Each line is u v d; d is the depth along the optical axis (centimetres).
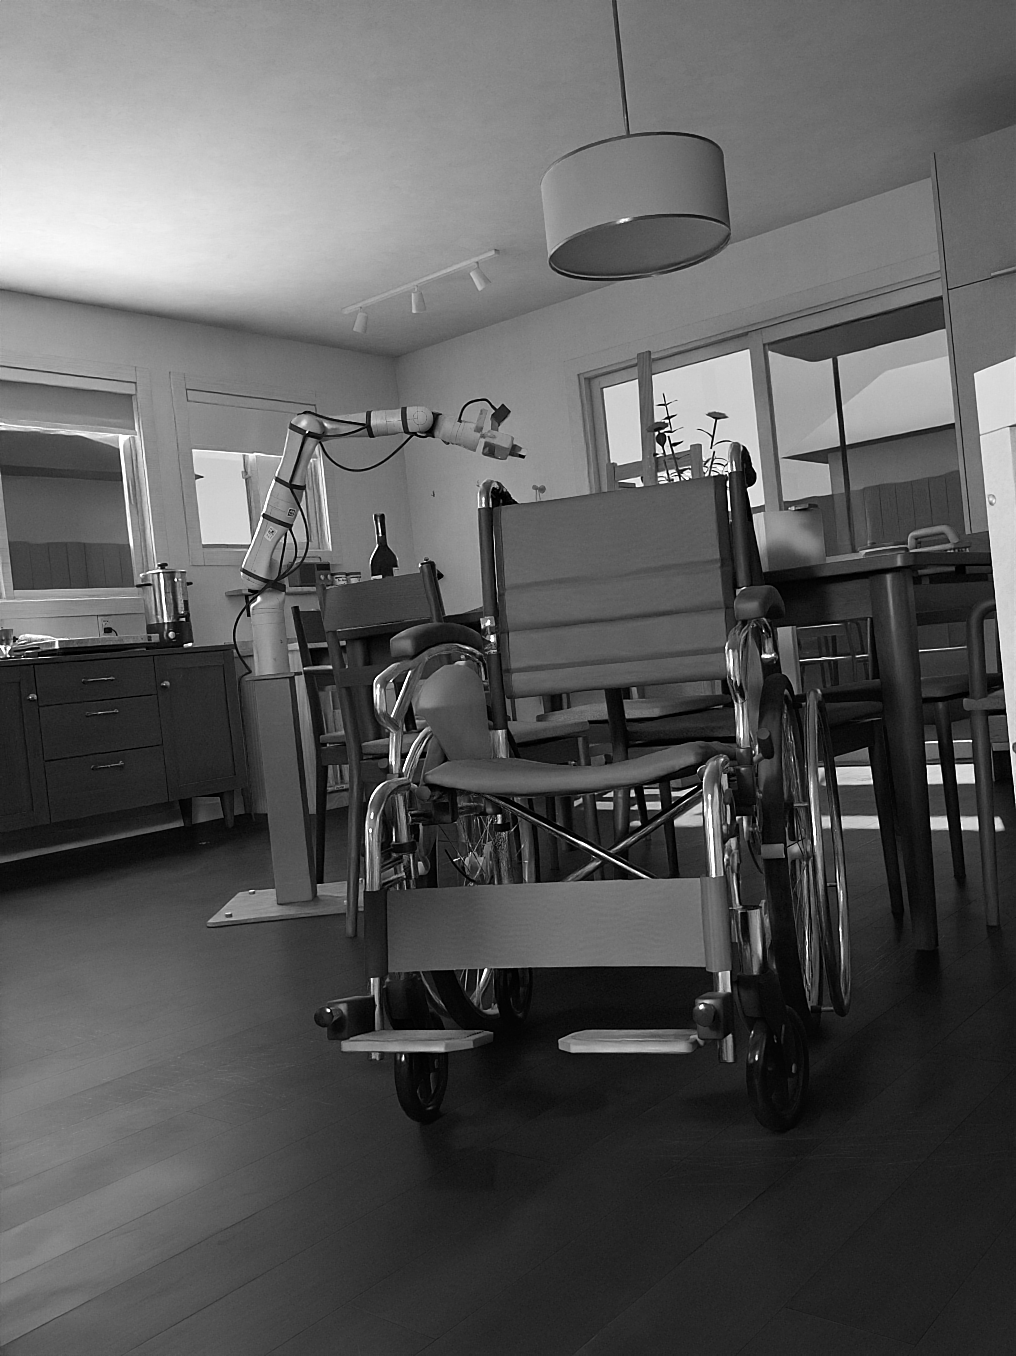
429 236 509.3
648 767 158.0
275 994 245.9
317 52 349.8
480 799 196.2
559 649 205.1
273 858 338.1
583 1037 132.5
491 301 611.0
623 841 183.7
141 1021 236.0
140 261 503.7
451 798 174.1
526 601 207.1
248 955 283.8
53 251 482.6
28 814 464.9
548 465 637.3
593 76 381.9
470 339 664.8
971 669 240.2
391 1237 135.6
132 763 500.9
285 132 398.8
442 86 378.2
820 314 536.2
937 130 452.6
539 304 624.9
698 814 435.8
